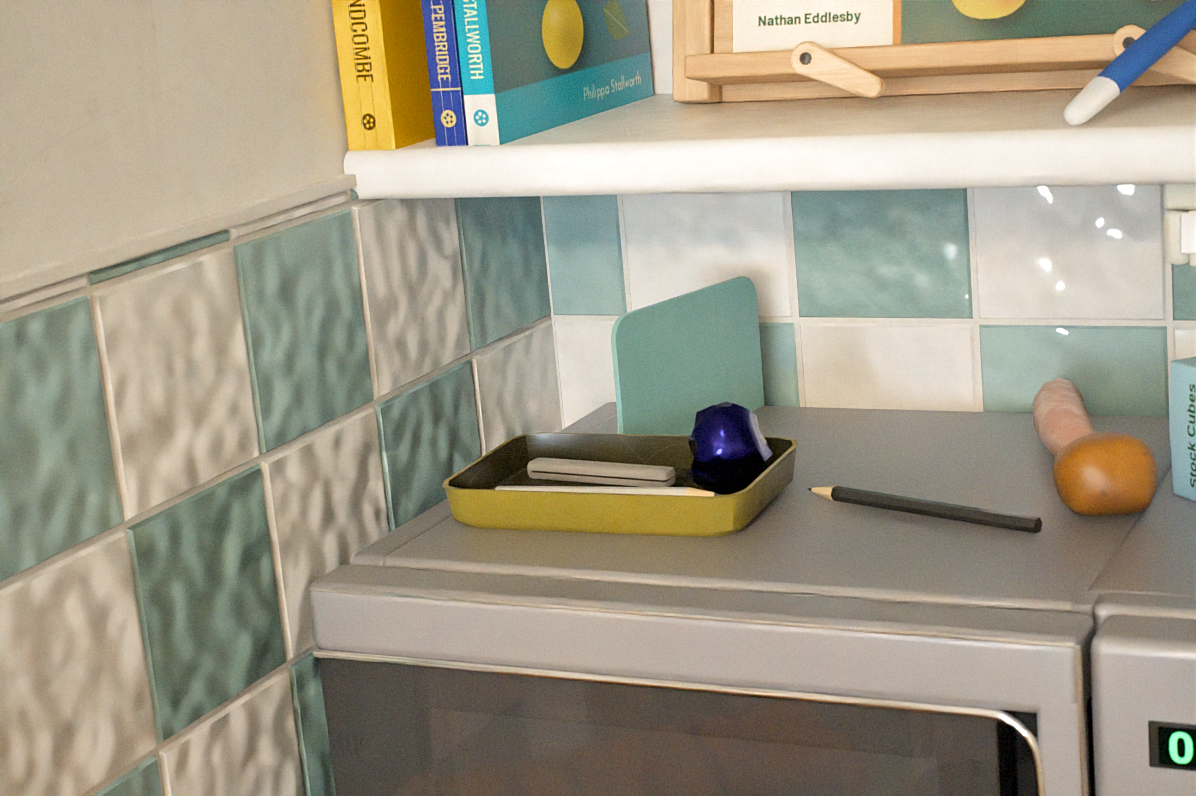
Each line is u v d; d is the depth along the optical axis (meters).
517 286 1.225
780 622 0.857
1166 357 1.113
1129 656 0.801
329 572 0.970
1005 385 1.153
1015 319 1.143
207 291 0.960
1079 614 0.833
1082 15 1.009
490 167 1.033
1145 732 0.806
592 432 1.164
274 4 1.013
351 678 0.962
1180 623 0.813
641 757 0.919
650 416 1.111
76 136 0.888
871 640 0.842
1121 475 0.923
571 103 1.106
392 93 1.054
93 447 0.891
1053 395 1.050
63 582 0.877
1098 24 1.006
